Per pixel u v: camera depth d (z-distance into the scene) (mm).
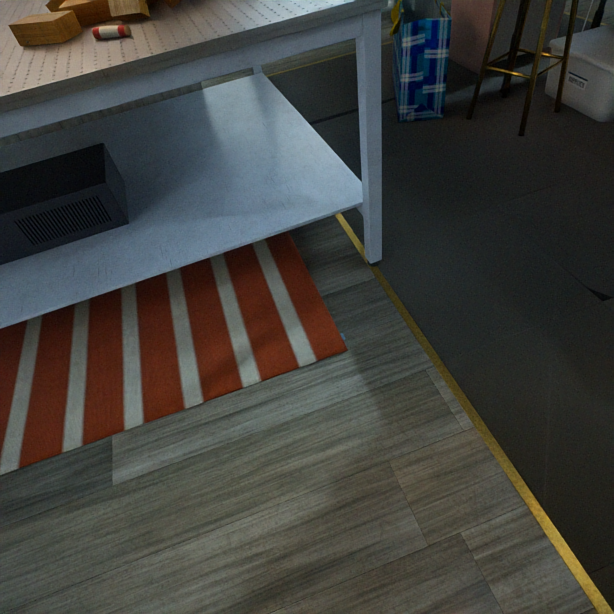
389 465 929
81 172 1244
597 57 1644
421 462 923
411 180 1640
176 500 943
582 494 838
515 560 781
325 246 1450
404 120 1950
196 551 868
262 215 1226
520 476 875
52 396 1180
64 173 1255
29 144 1809
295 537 859
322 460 957
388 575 794
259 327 1242
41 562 896
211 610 796
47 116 763
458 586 767
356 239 1450
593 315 1113
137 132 1737
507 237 1355
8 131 758
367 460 943
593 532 793
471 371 1054
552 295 1176
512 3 1960
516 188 1516
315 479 931
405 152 1783
